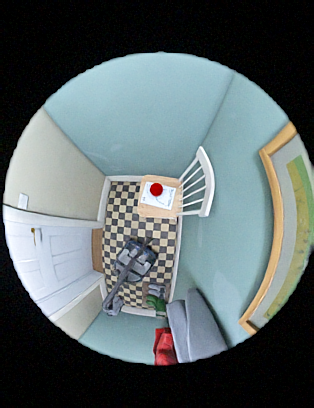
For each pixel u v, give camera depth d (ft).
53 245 1.725
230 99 0.474
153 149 2.410
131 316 2.740
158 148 2.358
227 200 1.125
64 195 1.865
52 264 1.414
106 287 3.705
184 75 0.355
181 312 0.909
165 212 2.891
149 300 3.585
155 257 3.553
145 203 2.910
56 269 1.537
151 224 4.306
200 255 1.759
